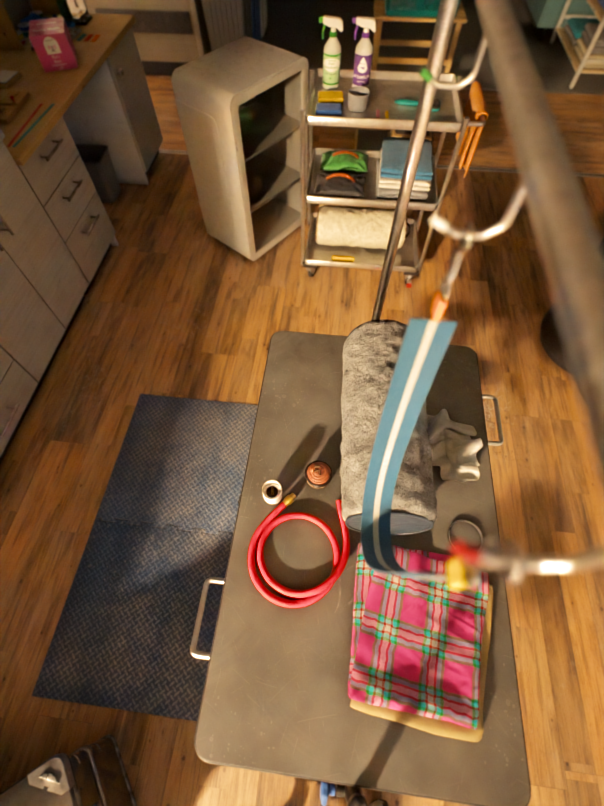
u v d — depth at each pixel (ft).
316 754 2.397
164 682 4.623
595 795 4.137
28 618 4.988
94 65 6.786
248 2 11.007
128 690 4.589
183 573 5.194
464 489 3.180
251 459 3.324
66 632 4.881
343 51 12.729
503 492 5.703
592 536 5.395
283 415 3.523
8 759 4.328
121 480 5.818
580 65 10.954
